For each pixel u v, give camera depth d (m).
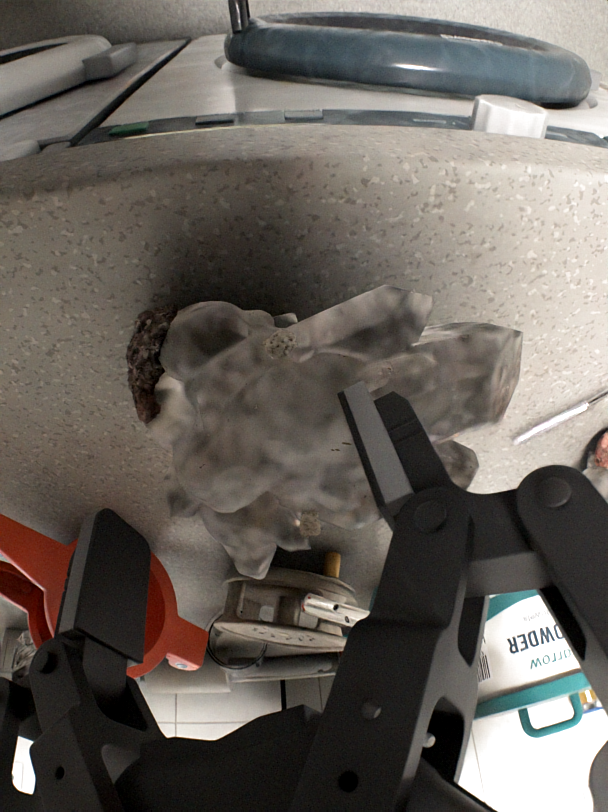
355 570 0.350
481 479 0.265
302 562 0.329
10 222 0.126
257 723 0.059
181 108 0.303
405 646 0.053
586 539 0.056
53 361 0.170
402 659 0.052
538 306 0.172
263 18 0.477
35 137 0.281
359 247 0.148
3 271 0.139
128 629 0.102
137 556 0.121
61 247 0.136
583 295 0.169
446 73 0.325
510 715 0.535
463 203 0.138
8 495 0.239
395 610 0.062
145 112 0.301
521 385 0.206
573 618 0.065
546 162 0.134
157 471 0.230
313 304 0.164
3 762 0.069
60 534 0.276
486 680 0.378
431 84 0.334
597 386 0.212
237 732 0.059
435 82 0.332
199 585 0.350
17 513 0.254
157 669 0.479
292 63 0.360
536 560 0.065
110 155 0.134
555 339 0.186
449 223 0.143
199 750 0.059
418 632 0.055
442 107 0.310
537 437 0.239
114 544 0.114
